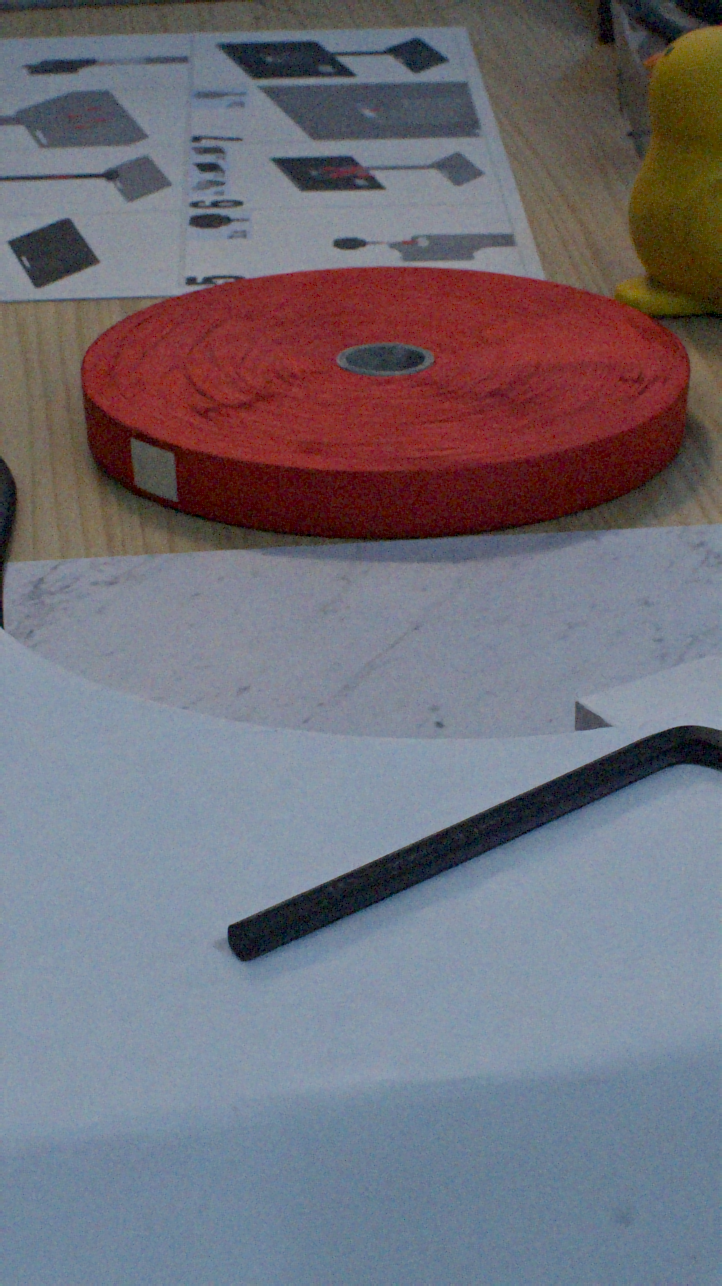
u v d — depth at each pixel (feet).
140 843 1.170
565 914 1.117
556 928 1.108
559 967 1.083
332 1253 0.995
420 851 1.134
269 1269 0.990
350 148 3.027
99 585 2.048
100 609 2.013
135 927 1.112
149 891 1.136
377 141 3.050
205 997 1.068
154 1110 1.003
